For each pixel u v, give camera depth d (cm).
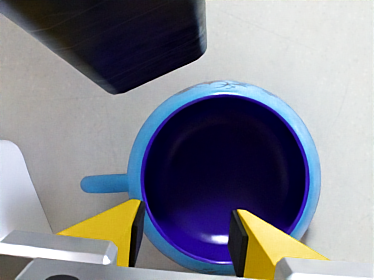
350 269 9.4
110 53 8.8
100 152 29.6
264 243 12.4
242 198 28.3
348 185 28.5
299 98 28.9
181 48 10.6
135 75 11.1
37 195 29.8
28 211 27.3
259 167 28.3
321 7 29.0
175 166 28.7
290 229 22.4
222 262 22.6
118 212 14.5
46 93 30.0
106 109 29.7
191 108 27.7
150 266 29.2
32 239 9.3
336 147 28.6
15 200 26.2
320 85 28.8
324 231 28.5
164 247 23.2
